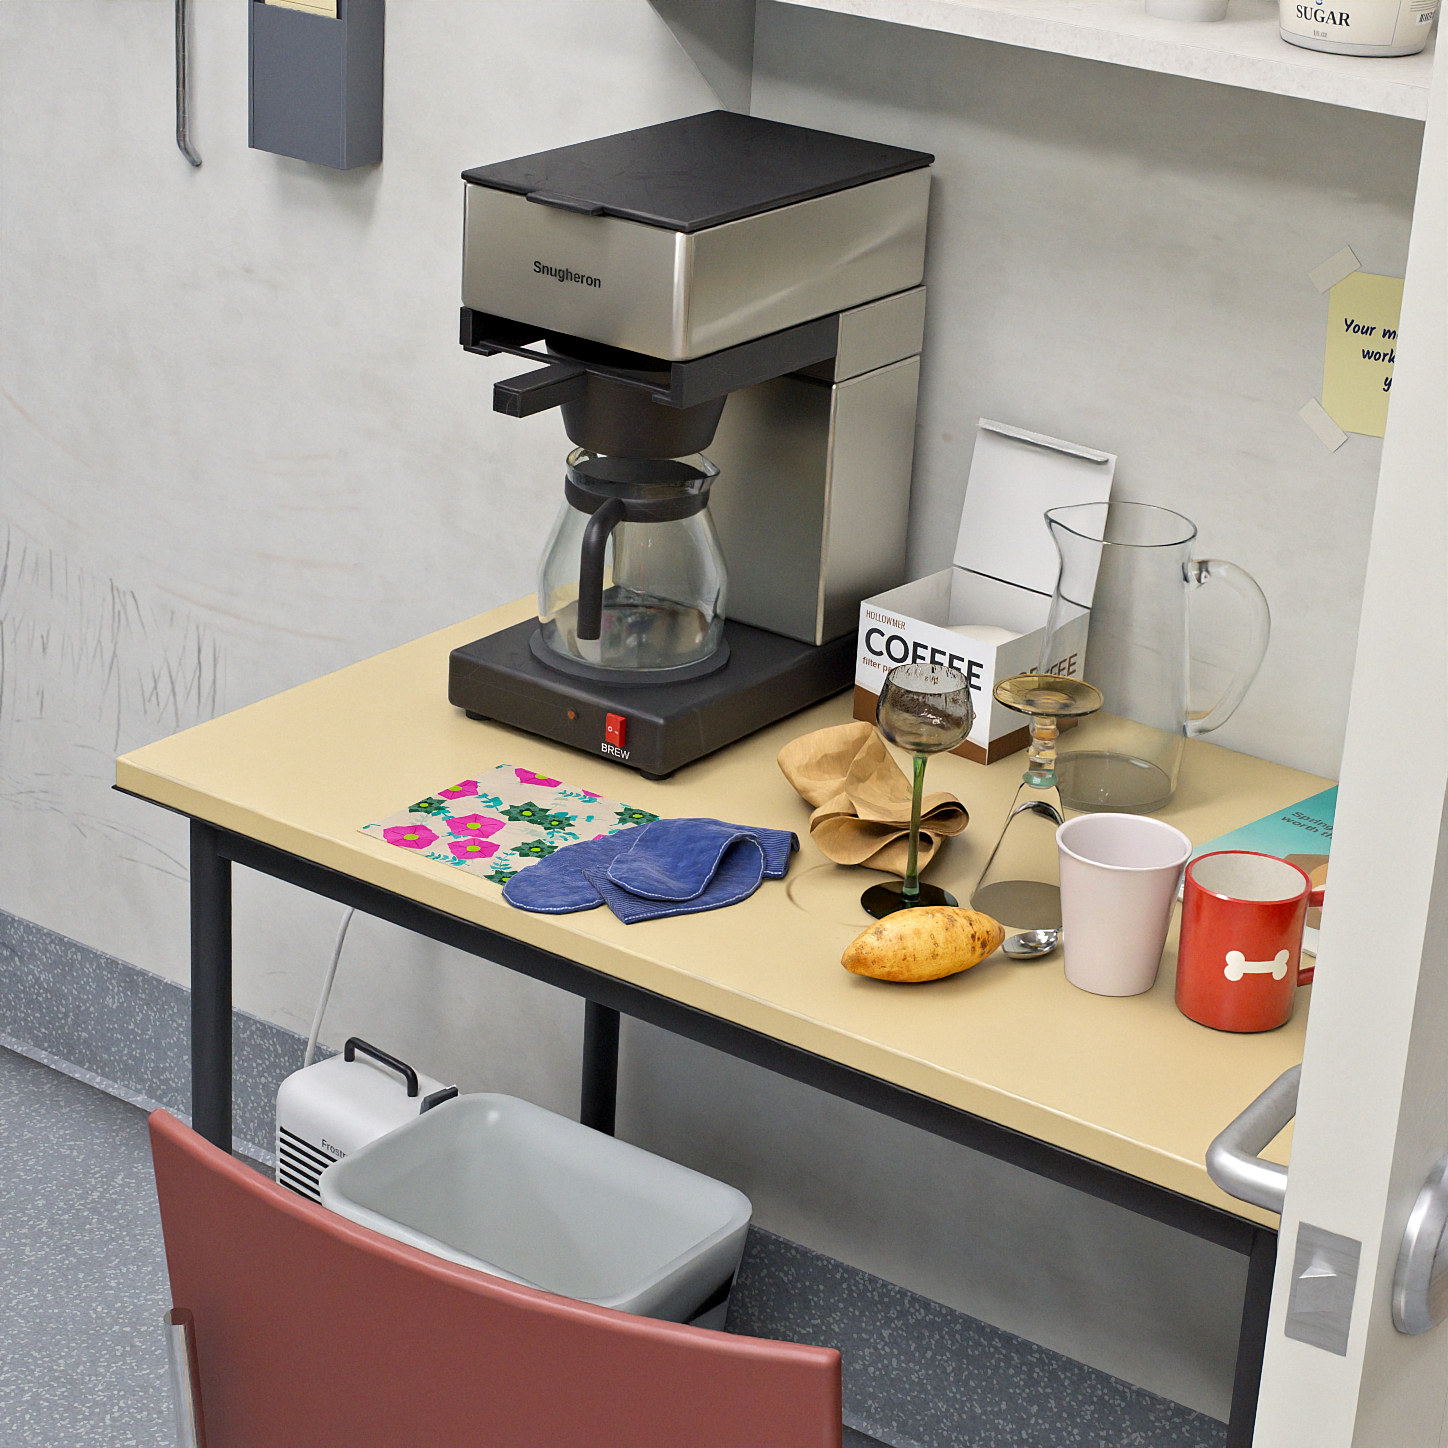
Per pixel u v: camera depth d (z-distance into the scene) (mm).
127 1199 3396
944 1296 3010
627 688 2572
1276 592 2613
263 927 3406
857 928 2335
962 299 2708
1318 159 2492
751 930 2324
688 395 2433
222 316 3202
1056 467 2666
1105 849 2292
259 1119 3485
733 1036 2308
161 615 3367
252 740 2583
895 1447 3068
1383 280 2487
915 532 2799
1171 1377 2885
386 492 3139
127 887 3512
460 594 3120
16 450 3426
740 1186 3119
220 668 3338
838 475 2625
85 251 3287
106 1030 3591
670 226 2388
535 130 2917
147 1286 3250
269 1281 1802
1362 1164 1416
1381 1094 1401
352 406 3135
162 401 3281
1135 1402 2911
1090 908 2232
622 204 2418
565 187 2456
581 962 2314
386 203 3041
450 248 3011
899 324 2639
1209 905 2193
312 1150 3165
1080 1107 2116
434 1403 1759
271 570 3257
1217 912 2190
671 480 2589
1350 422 2535
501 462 3046
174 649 3369
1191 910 2209
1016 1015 2227
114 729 3456
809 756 2490
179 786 2507
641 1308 2675
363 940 3325
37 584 3464
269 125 3028
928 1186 2986
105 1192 3406
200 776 2515
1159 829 2279
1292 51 2301
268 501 3234
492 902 2349
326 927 3351
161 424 3291
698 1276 2736
